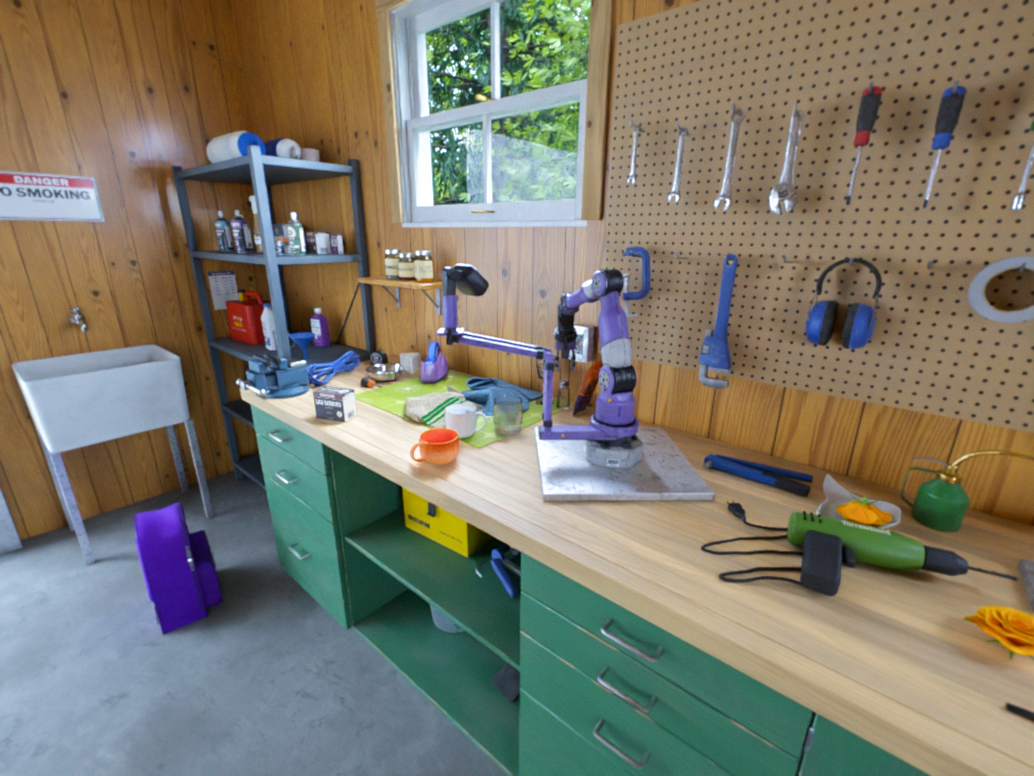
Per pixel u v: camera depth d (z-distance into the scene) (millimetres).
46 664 1661
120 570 2124
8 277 2112
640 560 848
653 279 1330
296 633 1798
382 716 1492
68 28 2095
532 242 1602
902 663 648
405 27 1833
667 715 818
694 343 1298
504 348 1067
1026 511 963
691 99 1160
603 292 1116
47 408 1937
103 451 2499
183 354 2685
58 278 2234
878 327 1027
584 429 1145
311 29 2111
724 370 1200
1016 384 910
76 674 1624
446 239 1869
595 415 1181
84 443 2056
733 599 759
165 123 2416
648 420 1476
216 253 2251
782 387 1204
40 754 1376
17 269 2128
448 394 1559
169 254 2540
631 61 1230
